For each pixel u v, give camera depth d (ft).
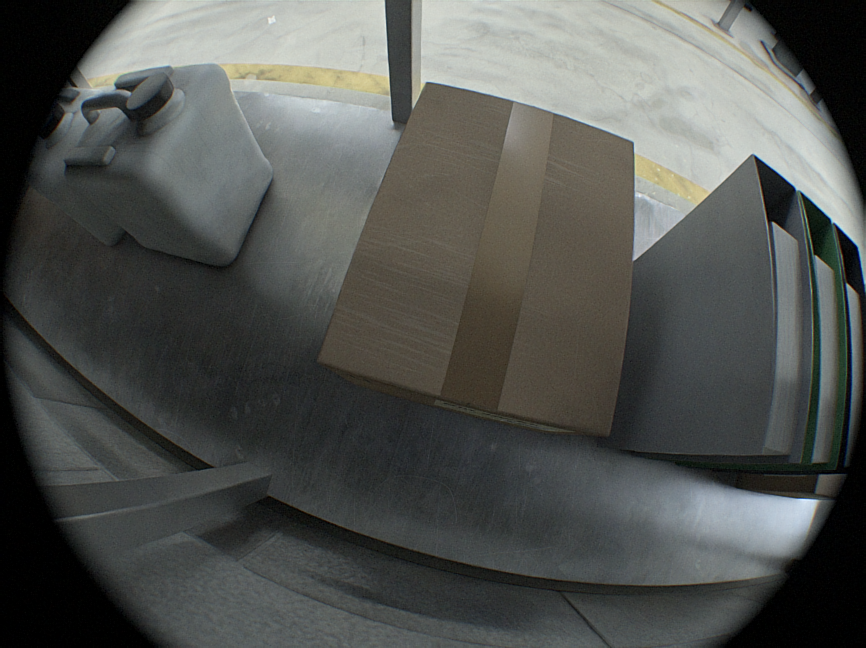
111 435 1.469
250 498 1.339
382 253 1.142
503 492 1.583
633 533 1.531
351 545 1.722
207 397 1.623
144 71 1.076
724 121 3.320
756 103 3.586
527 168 1.247
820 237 0.939
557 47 3.373
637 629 1.176
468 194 1.208
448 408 1.391
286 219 1.879
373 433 1.631
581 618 1.352
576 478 1.607
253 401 1.635
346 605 1.069
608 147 1.303
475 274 1.136
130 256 1.793
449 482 1.588
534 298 1.127
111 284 1.741
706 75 3.577
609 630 1.184
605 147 1.302
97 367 1.606
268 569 1.111
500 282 1.133
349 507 1.536
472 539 1.520
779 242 0.850
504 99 1.337
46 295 1.690
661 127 3.142
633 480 1.606
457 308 1.108
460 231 1.172
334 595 1.116
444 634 1.036
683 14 4.137
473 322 1.098
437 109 1.305
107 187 1.030
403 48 1.525
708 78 3.561
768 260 0.791
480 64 3.199
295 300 1.770
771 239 0.864
